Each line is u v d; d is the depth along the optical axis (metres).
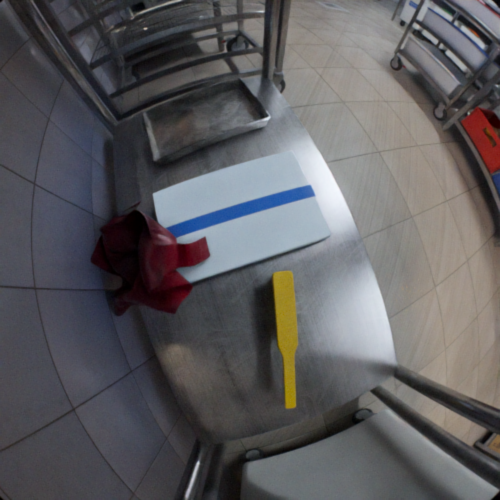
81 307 0.314
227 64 0.802
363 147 0.704
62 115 0.329
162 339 0.410
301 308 0.418
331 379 0.389
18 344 0.146
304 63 0.803
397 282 0.616
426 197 0.668
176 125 0.499
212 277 0.432
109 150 0.601
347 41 0.878
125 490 0.144
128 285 0.408
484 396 0.470
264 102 0.509
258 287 0.427
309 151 0.478
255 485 0.317
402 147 0.709
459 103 0.621
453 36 0.283
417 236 0.641
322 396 0.382
